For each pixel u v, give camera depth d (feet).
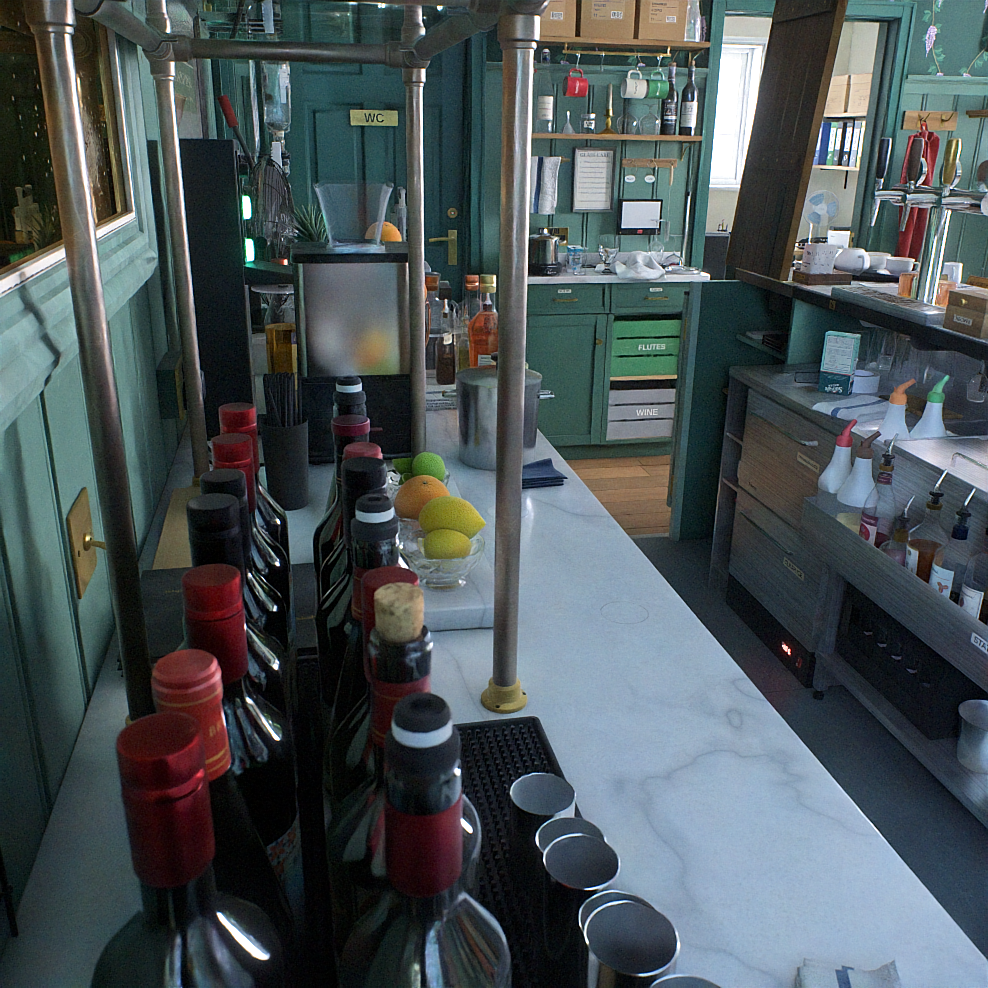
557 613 3.803
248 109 13.707
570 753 2.941
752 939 2.268
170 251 5.969
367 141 14.474
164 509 4.783
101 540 3.515
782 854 2.539
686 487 12.144
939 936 2.285
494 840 2.559
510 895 2.336
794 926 2.307
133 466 4.244
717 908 2.357
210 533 1.929
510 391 2.797
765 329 11.608
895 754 8.137
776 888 2.423
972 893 6.643
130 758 1.158
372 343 5.237
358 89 14.199
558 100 14.496
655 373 15.112
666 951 1.665
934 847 7.071
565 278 14.125
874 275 10.968
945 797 7.612
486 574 3.903
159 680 1.437
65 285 2.820
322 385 5.262
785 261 10.113
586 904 1.875
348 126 14.365
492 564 4.228
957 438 7.695
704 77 14.767
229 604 1.704
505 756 2.861
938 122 15.747
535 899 2.207
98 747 2.934
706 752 2.956
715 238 21.346
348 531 2.216
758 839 2.592
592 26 13.642
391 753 1.211
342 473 2.184
